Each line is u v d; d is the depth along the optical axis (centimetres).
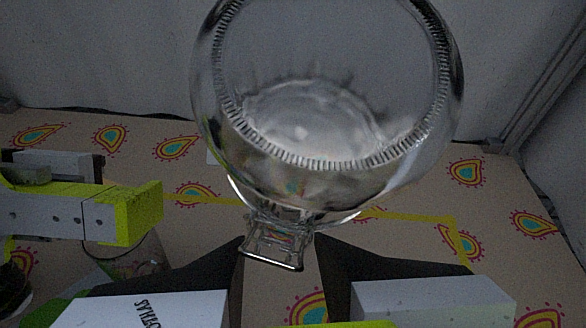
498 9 50.6
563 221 53.9
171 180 57.8
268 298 43.4
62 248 47.5
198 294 7.7
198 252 47.8
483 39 54.2
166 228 50.6
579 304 44.4
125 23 56.8
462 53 55.5
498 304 7.3
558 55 52.7
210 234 50.1
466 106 63.4
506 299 7.4
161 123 69.4
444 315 7.3
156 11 54.8
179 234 49.9
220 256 10.9
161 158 61.8
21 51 62.1
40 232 13.7
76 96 70.6
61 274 44.6
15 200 13.5
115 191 14.3
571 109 53.8
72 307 7.3
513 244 51.0
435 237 51.3
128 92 67.1
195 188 56.7
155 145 64.3
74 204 13.3
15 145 62.8
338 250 11.2
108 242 13.6
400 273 8.9
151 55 61.5
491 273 47.2
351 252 10.9
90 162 17.4
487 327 7.4
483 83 59.3
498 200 57.4
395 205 55.7
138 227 14.2
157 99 69.3
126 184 56.8
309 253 48.4
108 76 65.2
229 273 9.1
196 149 64.0
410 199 56.8
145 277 9.0
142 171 59.1
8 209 13.6
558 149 55.7
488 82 58.8
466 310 7.3
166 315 7.0
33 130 66.2
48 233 13.7
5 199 13.5
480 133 68.2
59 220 13.5
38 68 64.9
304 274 46.0
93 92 69.4
